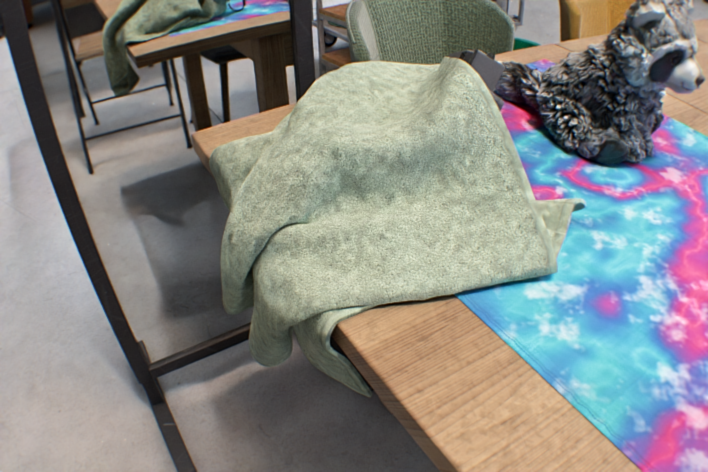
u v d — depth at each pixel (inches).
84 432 44.47
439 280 16.63
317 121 19.24
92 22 27.74
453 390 14.01
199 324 44.48
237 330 47.28
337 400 48.15
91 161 32.20
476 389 13.99
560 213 18.74
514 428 12.91
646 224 19.52
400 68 22.88
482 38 46.31
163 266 39.51
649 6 18.33
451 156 17.98
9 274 62.53
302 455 43.51
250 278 20.86
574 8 49.89
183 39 31.47
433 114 17.92
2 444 42.36
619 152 22.17
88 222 34.21
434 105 18.17
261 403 47.93
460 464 12.19
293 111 19.96
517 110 27.72
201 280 42.20
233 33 33.07
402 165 17.99
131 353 41.51
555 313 16.04
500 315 16.10
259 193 19.10
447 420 13.25
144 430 45.12
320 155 17.94
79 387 48.70
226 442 44.47
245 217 19.24
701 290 16.40
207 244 40.74
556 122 24.32
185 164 36.21
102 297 37.34
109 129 31.83
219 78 34.25
